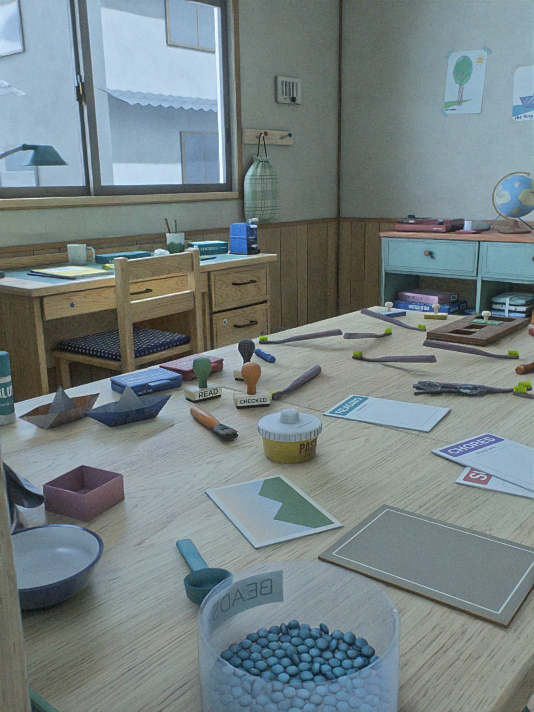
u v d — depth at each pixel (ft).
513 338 4.704
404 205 13.597
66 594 1.779
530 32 11.481
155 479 2.585
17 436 3.058
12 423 3.226
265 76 12.366
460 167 12.702
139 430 3.099
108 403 3.250
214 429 2.990
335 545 2.072
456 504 2.343
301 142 13.387
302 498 2.386
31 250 9.421
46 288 7.549
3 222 9.085
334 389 3.645
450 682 1.525
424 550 2.036
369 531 2.150
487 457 2.686
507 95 11.911
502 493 2.418
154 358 8.383
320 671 1.524
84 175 10.148
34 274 8.404
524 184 11.137
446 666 1.574
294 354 4.393
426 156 13.093
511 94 11.865
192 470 2.658
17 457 2.823
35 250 9.472
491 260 11.260
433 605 1.796
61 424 3.189
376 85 13.483
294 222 13.558
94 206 10.089
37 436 3.053
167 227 10.287
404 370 3.978
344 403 3.385
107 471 2.438
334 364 4.137
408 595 1.840
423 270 12.096
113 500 2.376
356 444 2.885
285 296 13.710
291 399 3.493
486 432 2.952
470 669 1.564
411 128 13.181
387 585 1.886
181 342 8.805
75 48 9.741
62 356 8.552
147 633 1.707
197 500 2.407
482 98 12.198
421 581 1.881
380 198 13.916
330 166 14.195
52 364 9.812
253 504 2.349
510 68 11.794
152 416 3.250
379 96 13.487
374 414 3.219
